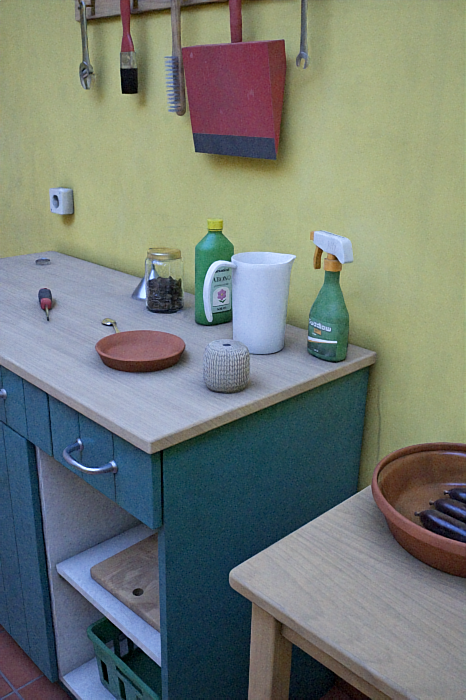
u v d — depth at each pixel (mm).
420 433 1257
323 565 858
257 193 1418
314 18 1215
